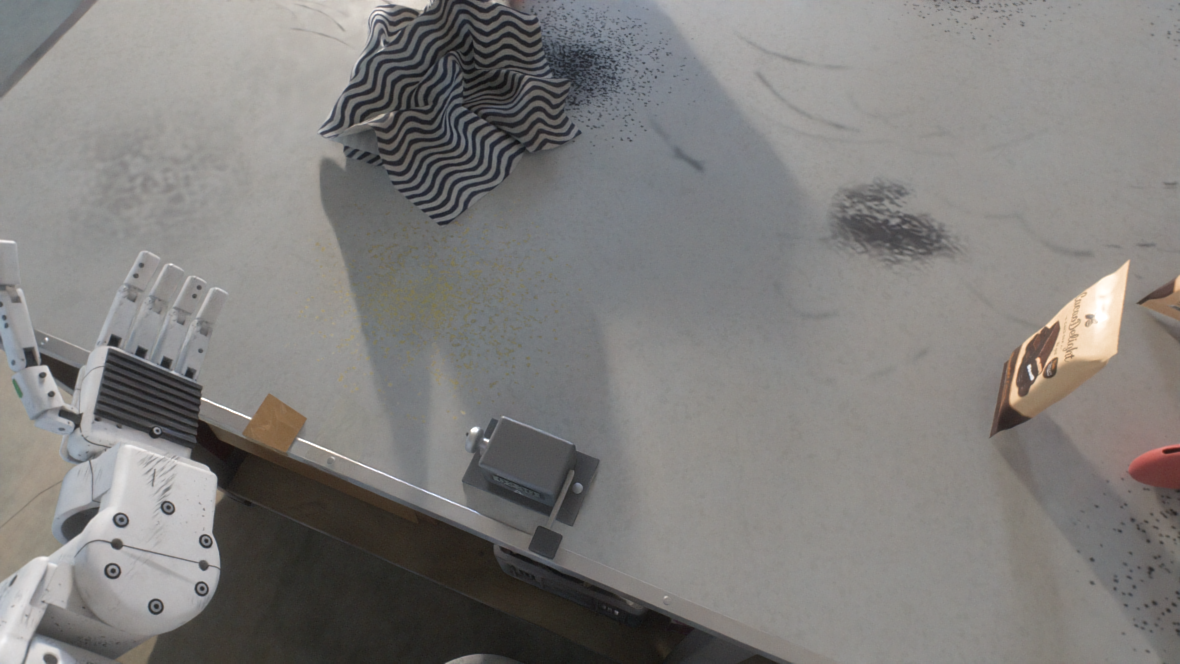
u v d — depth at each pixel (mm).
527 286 741
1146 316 723
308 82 859
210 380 698
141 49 883
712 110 838
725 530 636
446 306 731
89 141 823
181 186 796
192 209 783
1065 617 605
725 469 659
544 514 639
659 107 840
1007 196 785
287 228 772
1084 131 823
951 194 787
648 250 758
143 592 444
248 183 797
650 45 882
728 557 626
